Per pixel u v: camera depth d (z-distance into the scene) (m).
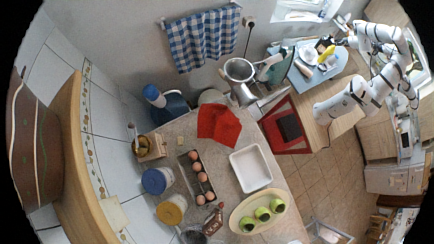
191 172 0.587
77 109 0.122
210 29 0.525
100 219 0.087
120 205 0.298
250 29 0.662
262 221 0.484
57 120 0.090
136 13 0.335
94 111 0.361
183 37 0.505
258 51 1.025
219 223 0.423
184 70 0.729
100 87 0.438
